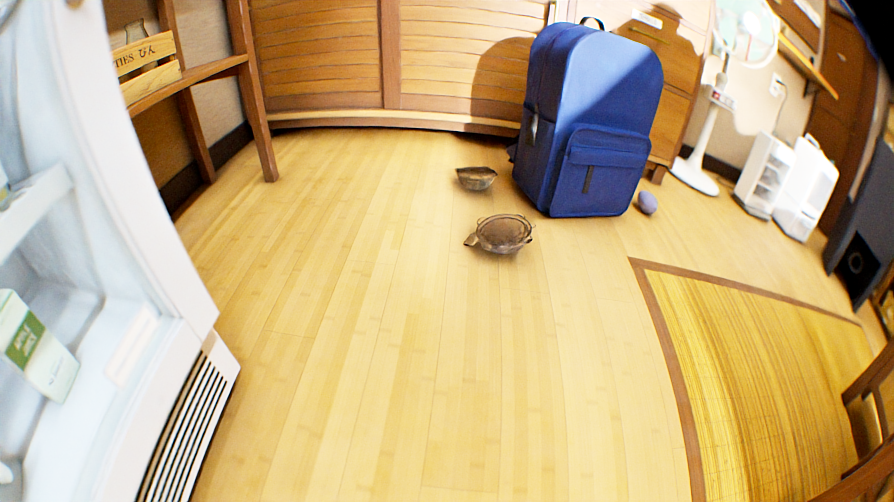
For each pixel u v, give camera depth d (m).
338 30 0.769
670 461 0.340
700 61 0.529
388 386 0.451
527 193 0.741
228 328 0.518
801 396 0.337
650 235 0.690
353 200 0.763
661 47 0.559
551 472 0.359
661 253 0.644
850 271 0.558
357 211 0.731
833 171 0.437
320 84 0.909
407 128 1.088
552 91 0.543
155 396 0.242
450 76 0.822
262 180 0.859
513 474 0.363
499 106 0.858
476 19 0.679
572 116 0.549
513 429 0.403
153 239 0.228
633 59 0.445
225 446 0.385
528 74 0.592
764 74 0.598
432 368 0.469
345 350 0.491
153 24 0.484
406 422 0.416
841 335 0.405
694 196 0.877
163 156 0.696
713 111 0.748
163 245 0.241
